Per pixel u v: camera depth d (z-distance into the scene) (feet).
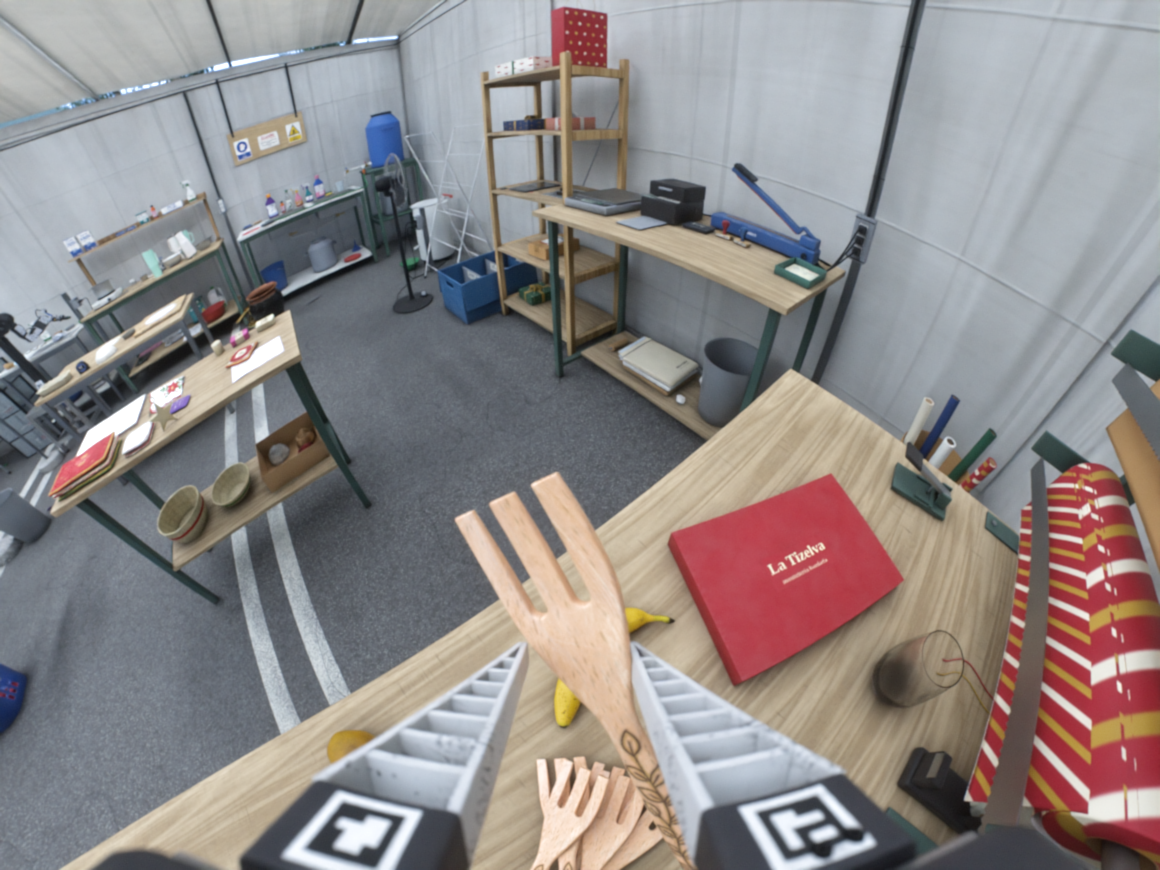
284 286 10.299
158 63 4.276
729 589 1.459
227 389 2.905
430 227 10.320
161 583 3.677
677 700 0.338
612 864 0.759
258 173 8.426
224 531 3.523
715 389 5.336
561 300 8.341
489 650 1.383
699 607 1.489
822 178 3.745
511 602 0.539
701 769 0.208
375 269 11.456
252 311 8.364
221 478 3.880
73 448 5.595
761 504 1.744
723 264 3.670
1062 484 1.061
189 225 7.593
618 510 5.180
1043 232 2.017
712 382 5.315
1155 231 1.245
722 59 3.619
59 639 2.593
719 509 1.857
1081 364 2.144
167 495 4.875
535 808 0.940
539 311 8.008
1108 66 1.020
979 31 1.542
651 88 4.654
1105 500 0.799
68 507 1.788
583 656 0.500
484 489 5.399
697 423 5.832
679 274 6.454
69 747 1.791
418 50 8.132
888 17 2.004
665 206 4.436
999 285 2.631
